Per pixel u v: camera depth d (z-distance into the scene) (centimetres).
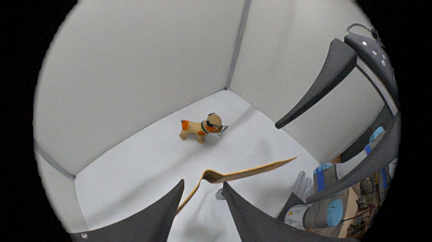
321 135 43.8
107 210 20.2
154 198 30.6
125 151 39.0
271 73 52.4
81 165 23.8
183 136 46.4
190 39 36.8
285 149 53.0
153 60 32.6
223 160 45.3
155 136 47.1
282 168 45.6
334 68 5.7
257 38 46.6
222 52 53.9
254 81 62.7
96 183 24.9
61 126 11.5
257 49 50.5
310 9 18.2
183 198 33.1
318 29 22.2
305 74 39.0
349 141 29.4
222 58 57.2
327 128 39.8
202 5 27.4
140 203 27.8
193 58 44.8
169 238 22.1
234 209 6.3
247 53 56.0
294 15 26.0
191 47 40.0
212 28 39.0
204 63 51.3
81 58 11.1
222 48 51.8
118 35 17.3
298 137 56.3
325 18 15.8
